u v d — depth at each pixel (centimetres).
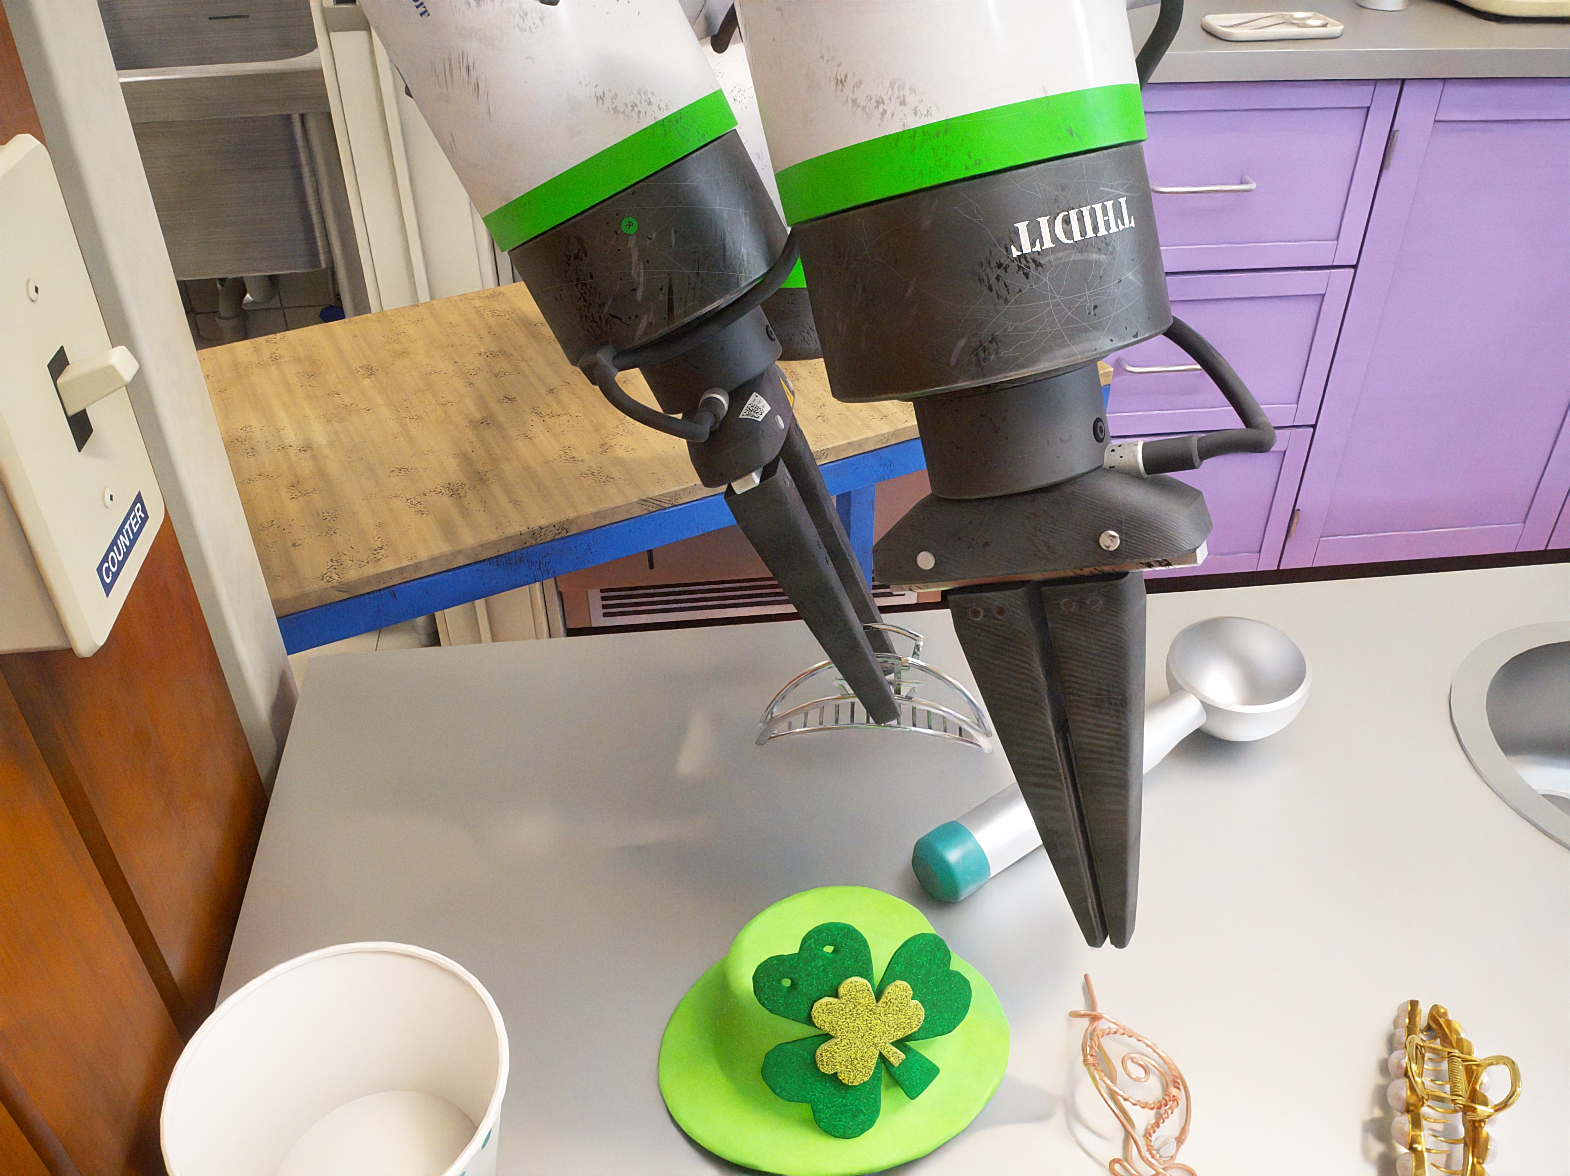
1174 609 67.9
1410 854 54.4
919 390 34.3
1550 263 179.6
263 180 162.2
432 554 92.7
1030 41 31.5
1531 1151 43.6
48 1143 37.6
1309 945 50.7
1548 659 65.8
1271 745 59.7
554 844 55.2
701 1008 47.8
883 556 40.2
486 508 97.4
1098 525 36.5
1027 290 32.9
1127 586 37.7
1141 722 40.1
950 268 32.9
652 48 45.1
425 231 156.1
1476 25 167.7
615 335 47.7
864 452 107.0
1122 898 41.2
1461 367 188.4
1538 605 68.0
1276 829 55.6
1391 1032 47.5
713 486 49.5
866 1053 41.7
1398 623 66.9
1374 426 193.0
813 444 104.6
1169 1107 43.9
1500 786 57.1
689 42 46.8
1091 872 41.8
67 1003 39.0
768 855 54.7
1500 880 53.2
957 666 64.3
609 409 109.3
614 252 46.2
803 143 33.9
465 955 50.6
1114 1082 45.5
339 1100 44.8
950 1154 43.9
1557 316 184.9
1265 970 49.8
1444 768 58.4
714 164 46.9
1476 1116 42.1
